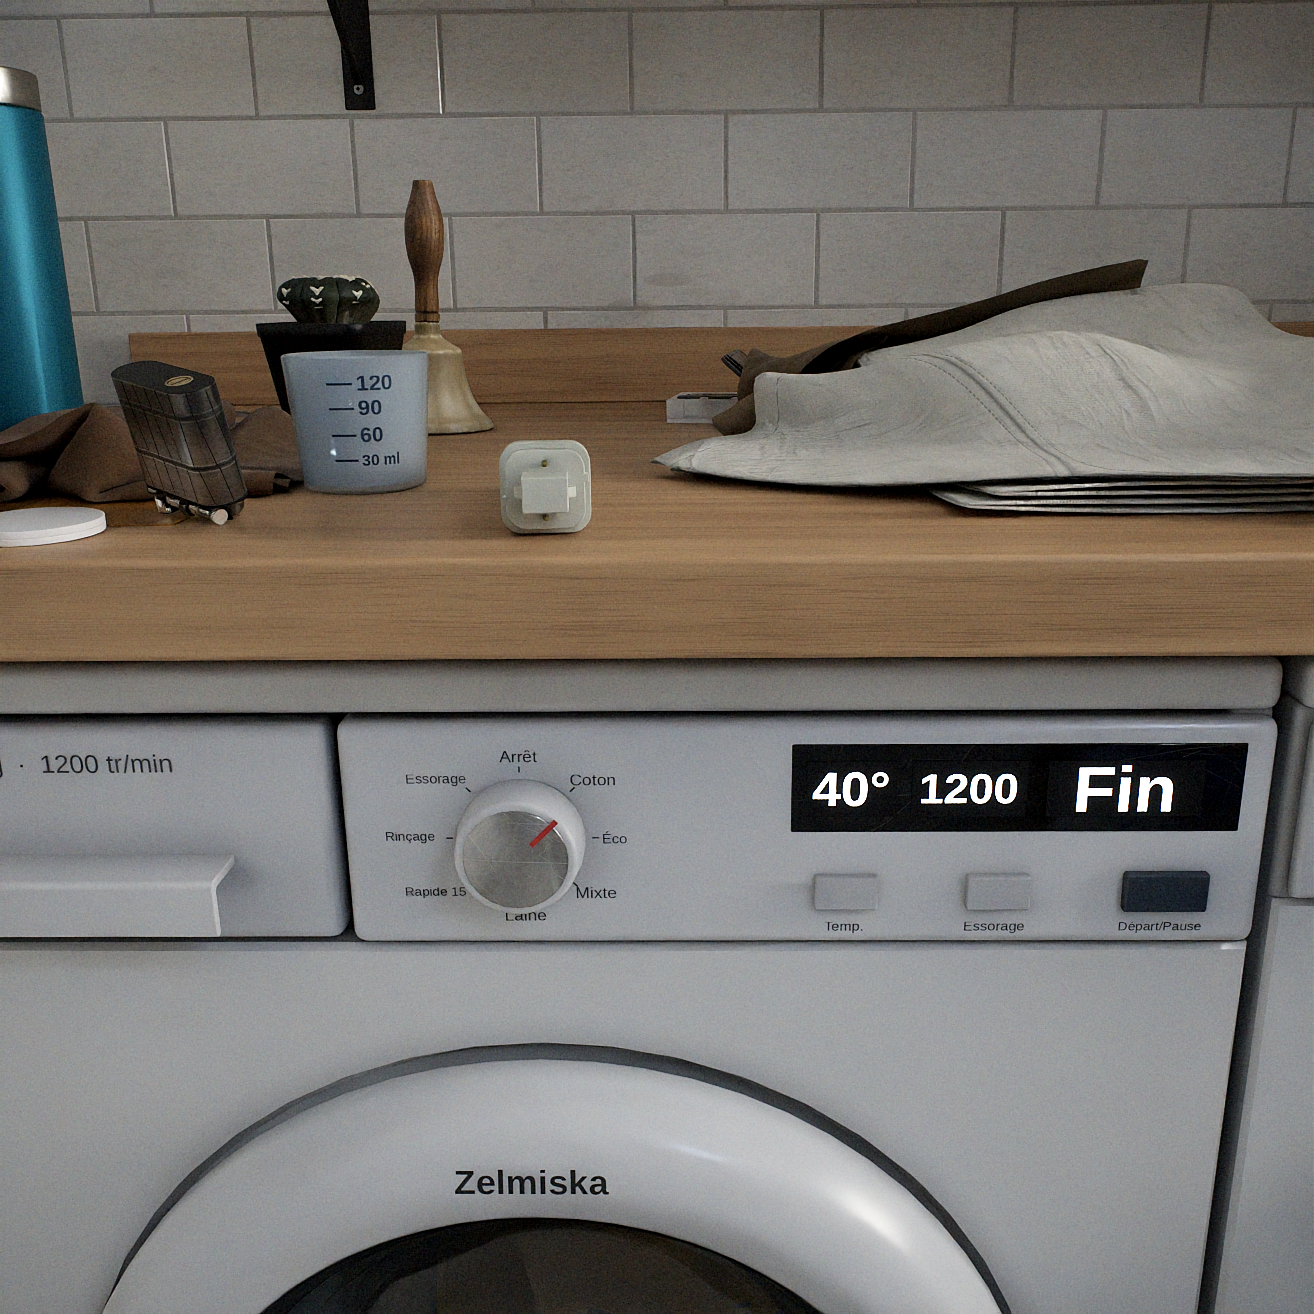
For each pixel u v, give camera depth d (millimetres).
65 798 508
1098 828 504
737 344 1029
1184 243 1018
